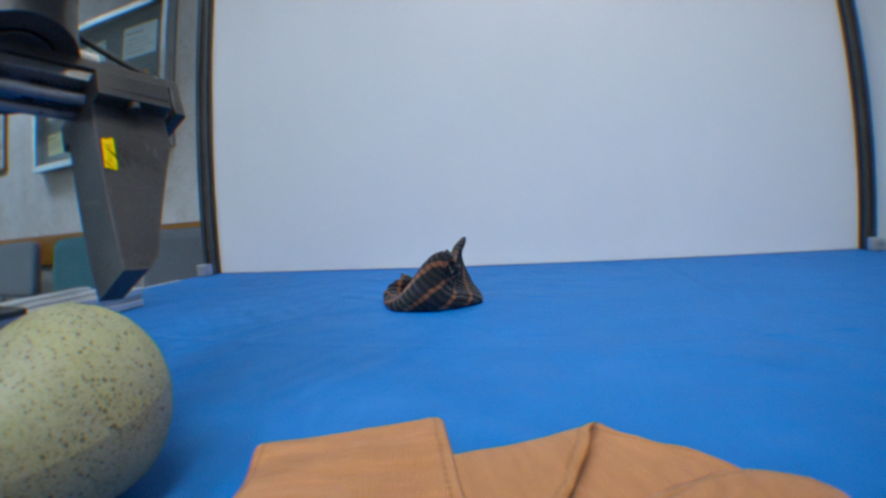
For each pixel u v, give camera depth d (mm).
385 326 326
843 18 506
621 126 588
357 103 647
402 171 645
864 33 486
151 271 1593
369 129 648
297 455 129
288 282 571
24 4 116
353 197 660
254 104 676
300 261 684
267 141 677
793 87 540
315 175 668
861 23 487
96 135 143
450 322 329
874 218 515
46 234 1887
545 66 598
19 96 133
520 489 110
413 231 649
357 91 646
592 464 129
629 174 592
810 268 428
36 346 90
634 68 578
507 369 225
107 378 99
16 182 1911
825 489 95
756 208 565
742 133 560
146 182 156
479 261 637
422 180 641
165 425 119
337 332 314
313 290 500
